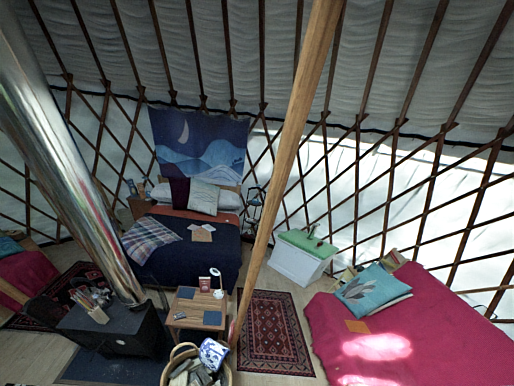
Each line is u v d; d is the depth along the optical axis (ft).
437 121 4.510
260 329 6.219
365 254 7.249
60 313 4.289
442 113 4.303
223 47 4.699
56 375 4.598
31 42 4.598
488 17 2.835
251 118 6.600
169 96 6.372
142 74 5.640
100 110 6.336
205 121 6.578
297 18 3.737
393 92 4.446
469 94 3.773
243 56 4.808
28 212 7.158
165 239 5.595
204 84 5.853
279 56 4.634
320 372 5.354
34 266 5.890
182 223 6.578
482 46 3.128
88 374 4.657
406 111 4.630
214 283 6.095
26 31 4.369
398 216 5.975
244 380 4.973
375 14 3.364
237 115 6.638
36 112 1.436
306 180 7.260
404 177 5.488
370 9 3.318
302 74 1.147
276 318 6.639
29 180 6.654
